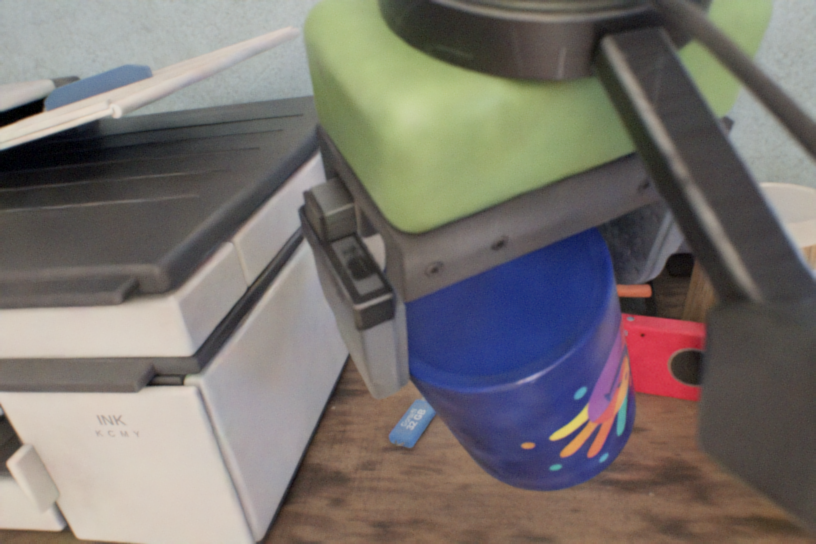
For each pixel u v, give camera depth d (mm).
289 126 481
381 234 144
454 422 222
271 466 371
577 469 245
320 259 170
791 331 75
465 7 109
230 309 333
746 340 80
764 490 79
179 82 346
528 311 198
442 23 114
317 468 419
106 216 349
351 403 474
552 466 238
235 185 365
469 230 141
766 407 78
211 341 313
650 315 509
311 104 544
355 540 363
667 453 386
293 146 428
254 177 374
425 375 197
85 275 286
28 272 294
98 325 299
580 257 203
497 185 133
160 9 665
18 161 518
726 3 132
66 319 301
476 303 207
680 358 409
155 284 280
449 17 112
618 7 106
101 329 300
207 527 346
